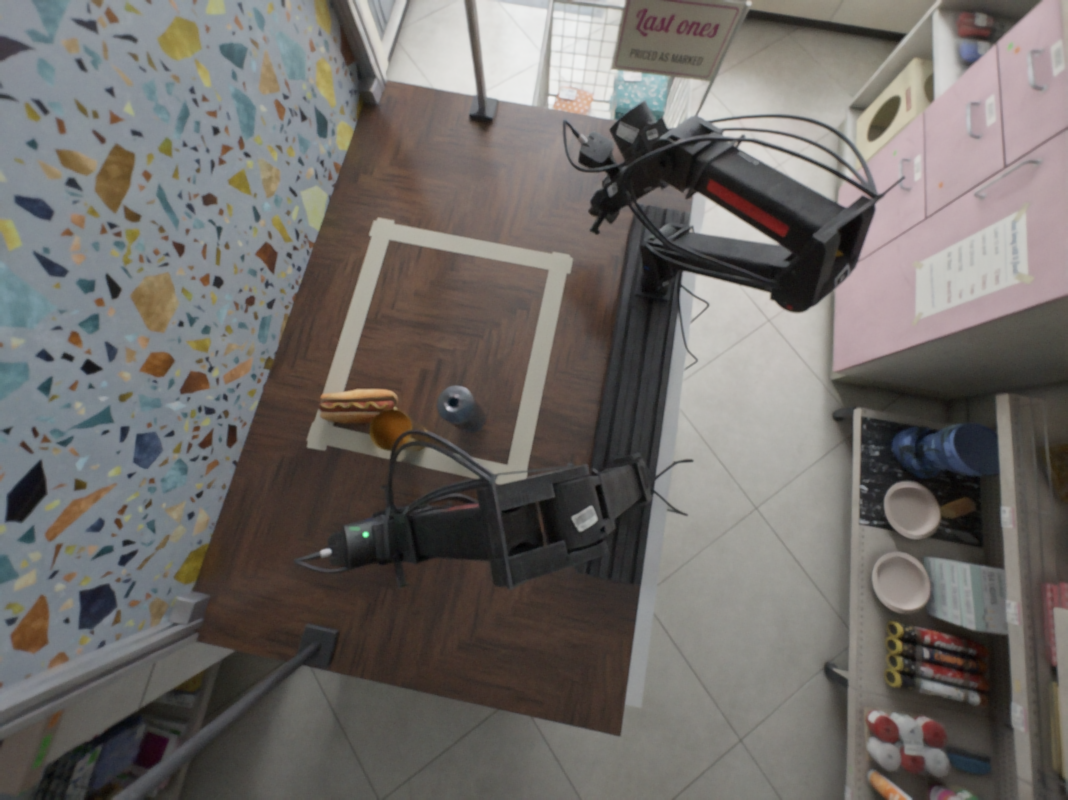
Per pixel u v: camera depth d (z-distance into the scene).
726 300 1.783
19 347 0.422
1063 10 1.012
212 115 0.582
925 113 1.403
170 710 1.285
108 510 0.546
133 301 0.525
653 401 0.760
